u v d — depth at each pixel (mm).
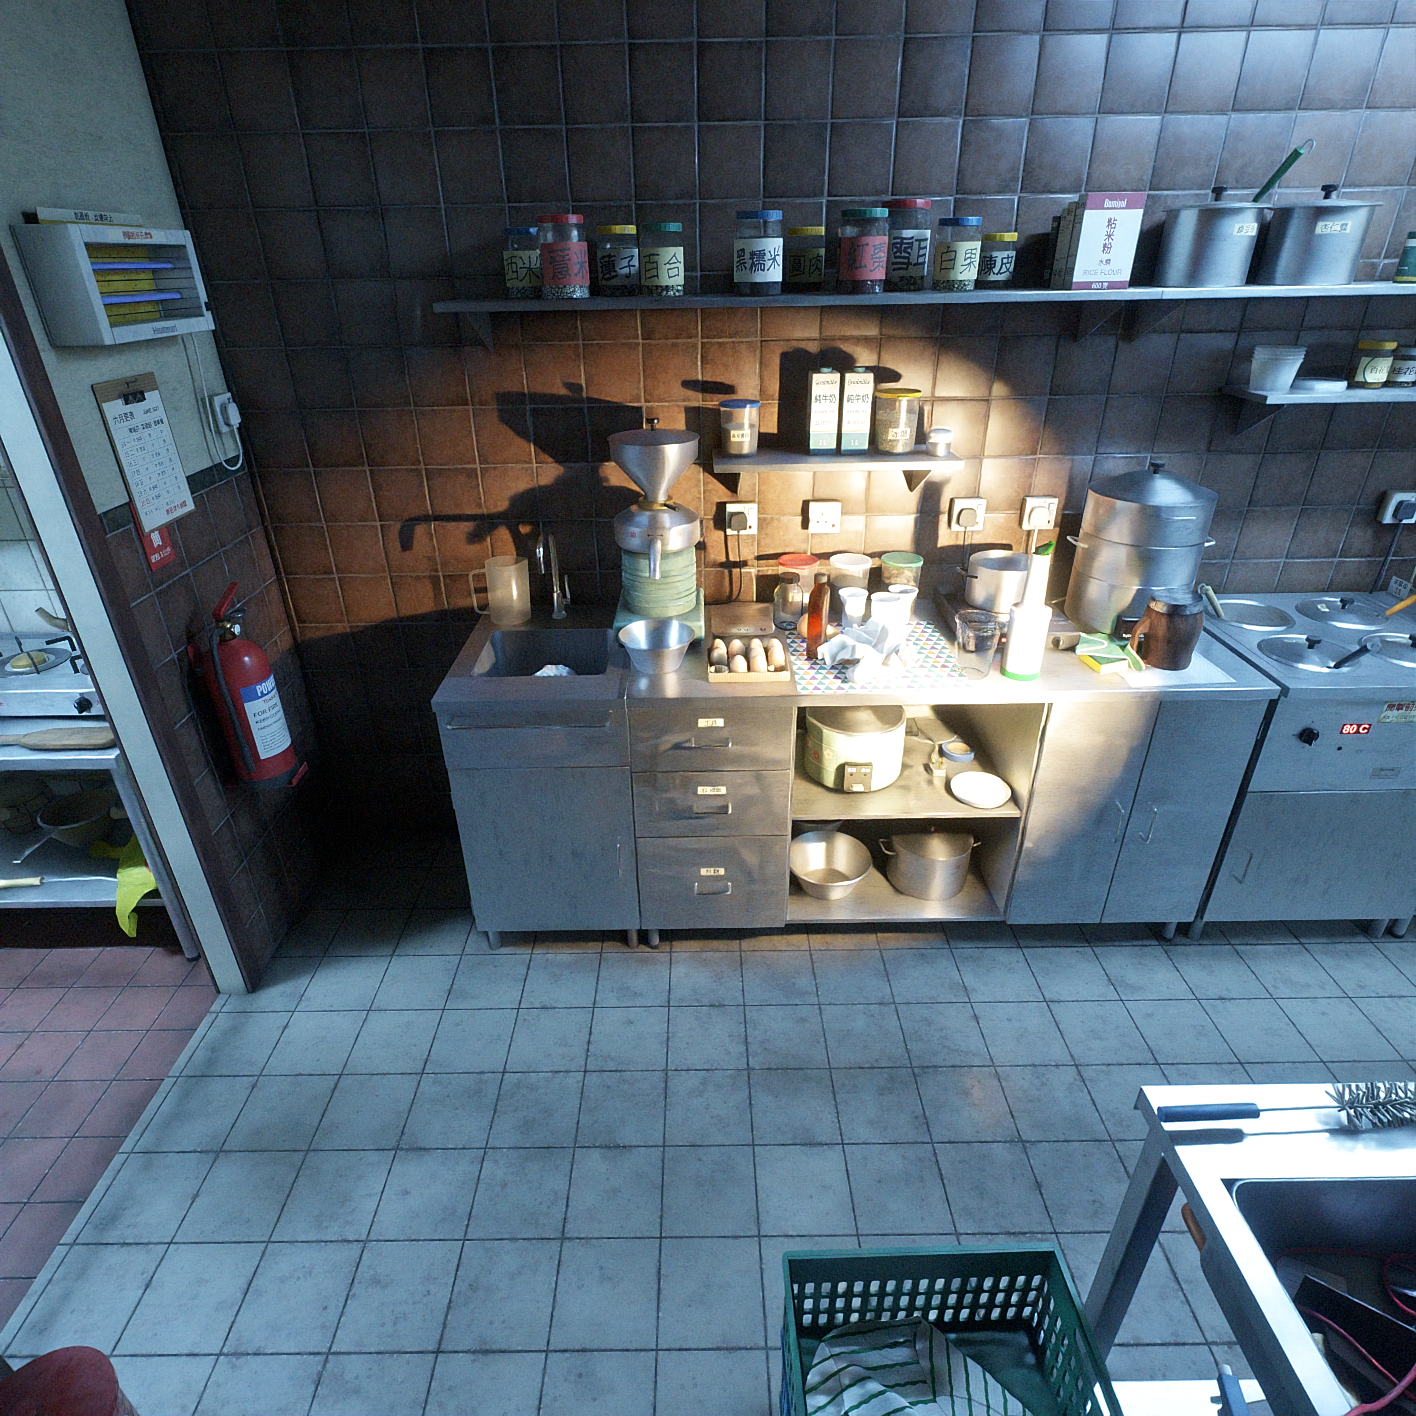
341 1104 1994
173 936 2505
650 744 2067
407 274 2114
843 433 2178
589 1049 2121
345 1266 1671
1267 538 2440
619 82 1930
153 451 1924
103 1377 1262
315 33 1887
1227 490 2374
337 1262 1678
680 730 2048
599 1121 1943
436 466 2341
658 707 1995
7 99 1538
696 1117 1948
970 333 2181
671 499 2170
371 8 1866
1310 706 2020
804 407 2266
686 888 2282
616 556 2463
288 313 2156
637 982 2314
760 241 1870
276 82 1929
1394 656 2094
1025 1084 2010
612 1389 1481
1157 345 2195
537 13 1871
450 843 2883
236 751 2124
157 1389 1493
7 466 1631
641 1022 2193
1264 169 2012
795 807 2235
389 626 2566
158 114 1957
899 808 2223
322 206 2045
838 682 2035
